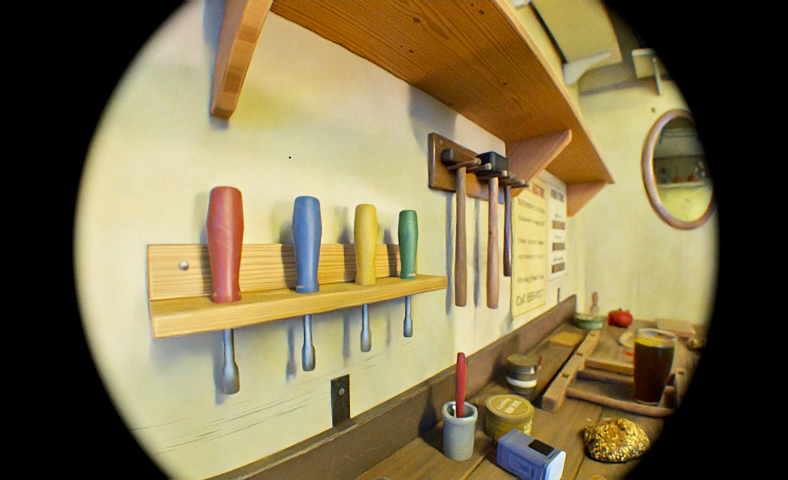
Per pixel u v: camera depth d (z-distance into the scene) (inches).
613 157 59.17
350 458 14.43
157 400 9.06
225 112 10.21
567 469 14.56
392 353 17.93
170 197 9.59
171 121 9.46
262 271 11.54
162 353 9.33
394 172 17.96
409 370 19.12
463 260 20.92
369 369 16.56
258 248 11.42
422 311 20.07
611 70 57.81
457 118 23.27
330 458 13.53
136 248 8.81
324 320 14.38
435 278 16.19
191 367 10.03
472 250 25.08
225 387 9.18
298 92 13.18
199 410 10.13
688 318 48.53
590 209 63.09
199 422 10.09
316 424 13.97
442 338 21.87
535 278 36.82
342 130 15.08
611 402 19.94
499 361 27.51
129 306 8.61
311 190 13.81
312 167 13.84
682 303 49.63
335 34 13.80
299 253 11.18
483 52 15.21
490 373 26.13
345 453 14.20
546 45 44.73
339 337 15.04
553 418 20.02
